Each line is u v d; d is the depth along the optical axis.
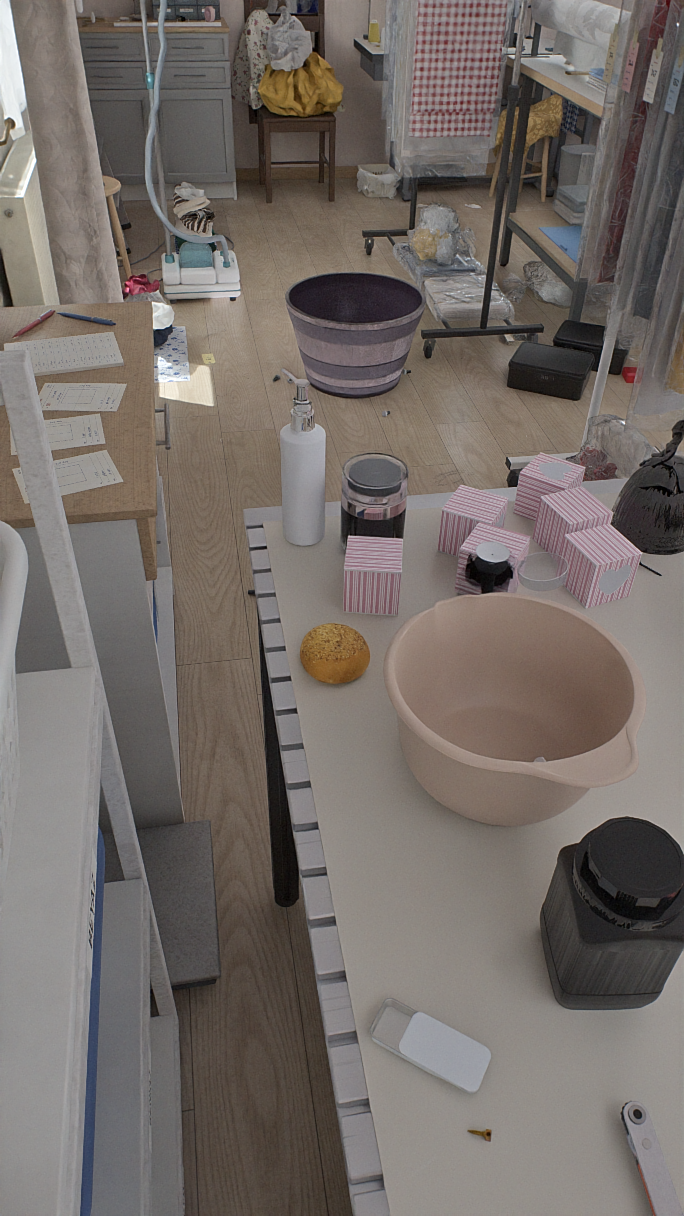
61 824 0.769
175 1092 1.353
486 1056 0.606
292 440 0.981
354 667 0.883
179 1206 1.250
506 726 0.829
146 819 1.784
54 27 2.095
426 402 3.278
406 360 3.553
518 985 0.657
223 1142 1.369
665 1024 0.637
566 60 3.742
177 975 1.504
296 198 5.241
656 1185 0.545
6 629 0.633
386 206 5.157
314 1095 1.424
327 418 3.167
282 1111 1.405
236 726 2.028
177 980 1.498
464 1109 0.590
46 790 0.797
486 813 0.708
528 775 0.659
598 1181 0.560
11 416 0.730
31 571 1.347
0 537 0.721
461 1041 0.613
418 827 0.763
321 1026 1.509
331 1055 0.618
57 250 2.394
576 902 0.588
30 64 2.121
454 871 0.730
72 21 2.213
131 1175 0.914
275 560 1.051
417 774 0.738
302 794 0.791
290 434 0.988
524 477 1.098
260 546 1.079
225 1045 1.481
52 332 1.758
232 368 3.462
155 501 1.308
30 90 2.156
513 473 2.776
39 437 0.746
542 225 4.108
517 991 0.653
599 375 2.585
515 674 0.842
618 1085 0.604
